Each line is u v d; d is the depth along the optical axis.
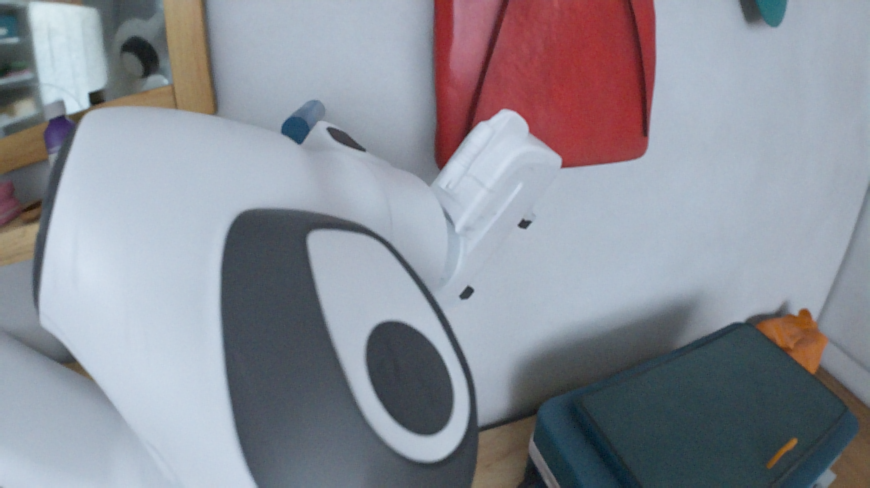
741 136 0.698
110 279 0.080
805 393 0.496
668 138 0.639
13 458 0.085
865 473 0.860
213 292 0.093
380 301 0.111
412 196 0.198
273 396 0.080
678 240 0.765
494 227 0.276
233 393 0.080
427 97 0.497
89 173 0.080
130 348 0.079
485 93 0.426
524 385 0.813
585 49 0.434
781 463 0.401
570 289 0.724
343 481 0.077
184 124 0.111
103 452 0.119
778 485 0.383
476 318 0.686
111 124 0.091
